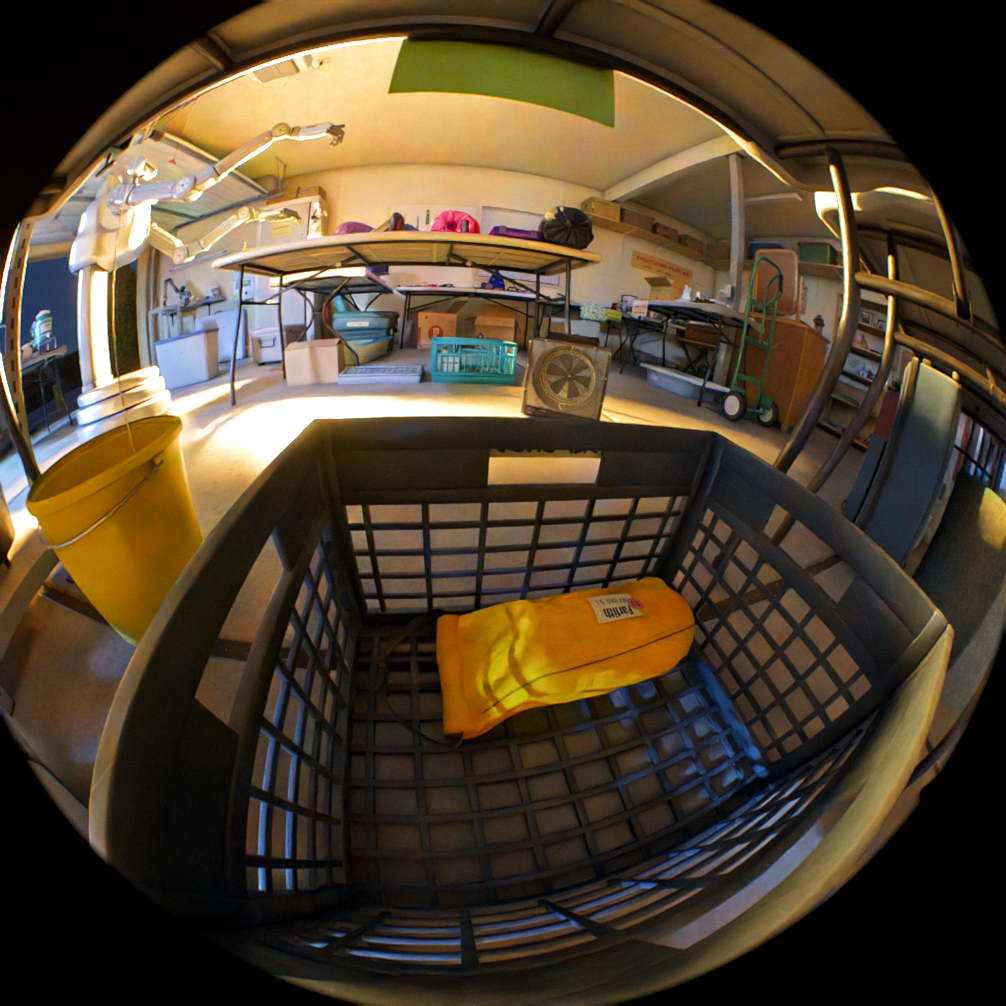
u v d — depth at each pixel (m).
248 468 0.709
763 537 0.249
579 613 0.278
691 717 0.255
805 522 0.196
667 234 3.518
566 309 1.404
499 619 0.315
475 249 1.323
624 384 2.323
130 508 0.202
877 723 0.056
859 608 0.128
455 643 0.318
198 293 2.938
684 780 0.196
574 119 1.715
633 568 0.494
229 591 0.108
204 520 0.502
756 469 0.254
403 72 0.125
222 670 0.263
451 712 0.251
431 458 0.278
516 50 0.115
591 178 3.030
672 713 0.264
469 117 1.851
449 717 0.247
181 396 1.574
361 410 1.183
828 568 0.476
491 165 3.012
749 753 0.193
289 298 3.210
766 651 0.322
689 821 0.149
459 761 0.233
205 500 0.562
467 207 3.378
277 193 2.430
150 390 0.960
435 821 0.173
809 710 0.216
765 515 0.245
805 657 0.293
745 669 0.304
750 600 0.424
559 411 1.193
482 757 0.239
